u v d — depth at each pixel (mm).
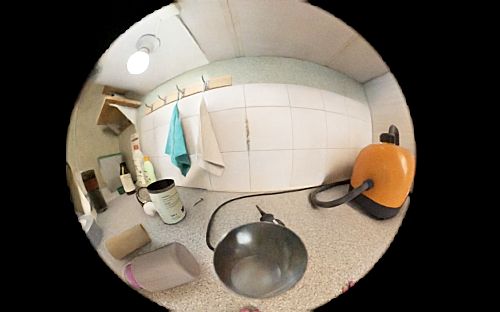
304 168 294
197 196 301
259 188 327
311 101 244
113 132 370
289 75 241
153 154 364
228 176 331
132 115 319
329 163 276
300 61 214
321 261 53
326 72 203
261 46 179
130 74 123
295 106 258
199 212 218
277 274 57
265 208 229
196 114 302
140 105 327
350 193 108
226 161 322
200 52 186
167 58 158
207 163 281
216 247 53
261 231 84
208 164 287
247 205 250
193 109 299
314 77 224
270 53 212
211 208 239
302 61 212
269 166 308
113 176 371
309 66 213
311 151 280
